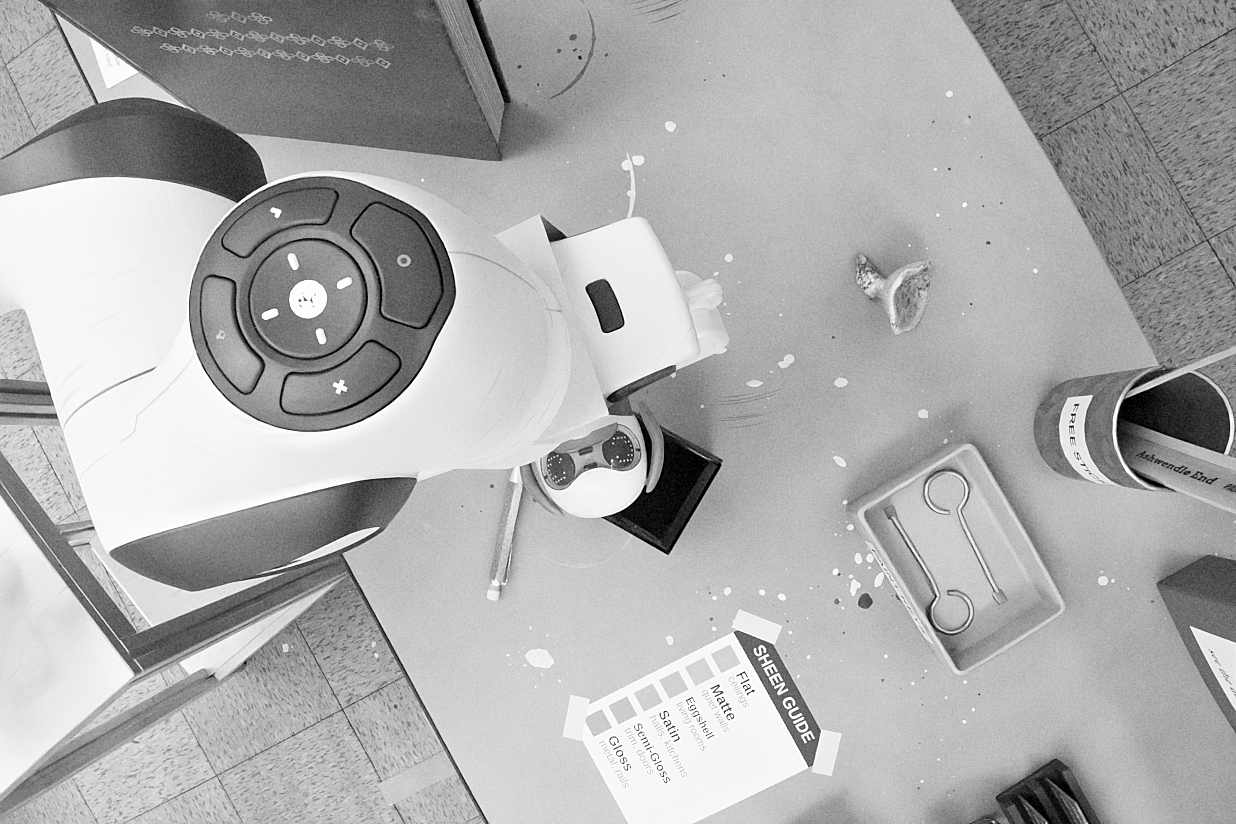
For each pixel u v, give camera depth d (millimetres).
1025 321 666
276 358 228
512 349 262
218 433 249
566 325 336
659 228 703
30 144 289
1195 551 653
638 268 353
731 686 711
